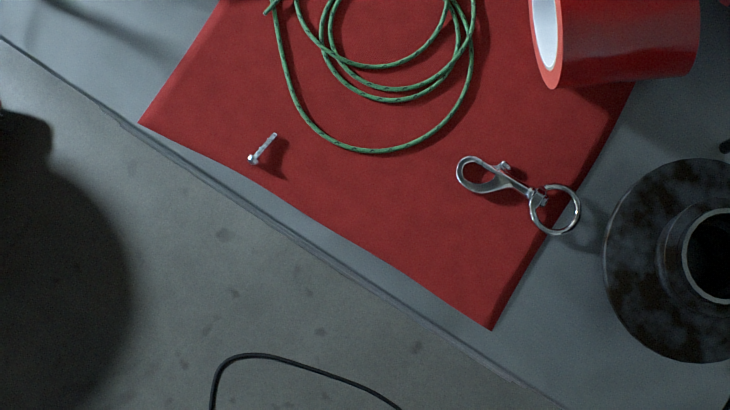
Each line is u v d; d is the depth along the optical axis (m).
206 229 1.683
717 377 0.775
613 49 0.703
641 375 0.775
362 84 0.794
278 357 1.657
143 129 0.790
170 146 0.788
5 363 1.656
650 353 0.776
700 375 0.775
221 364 1.655
